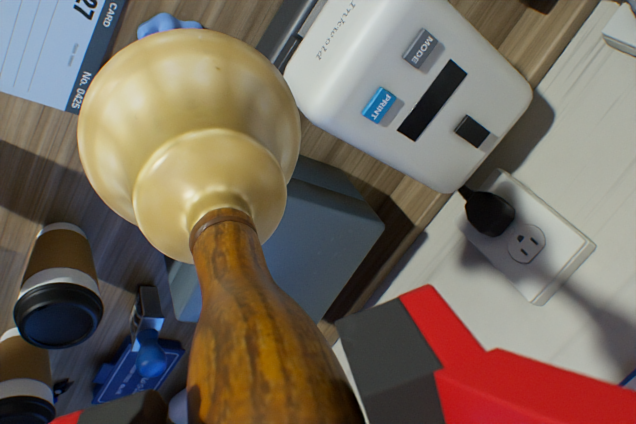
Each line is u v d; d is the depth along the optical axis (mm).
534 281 390
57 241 385
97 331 509
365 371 53
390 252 533
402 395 50
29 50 326
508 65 348
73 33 331
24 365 422
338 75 298
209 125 127
